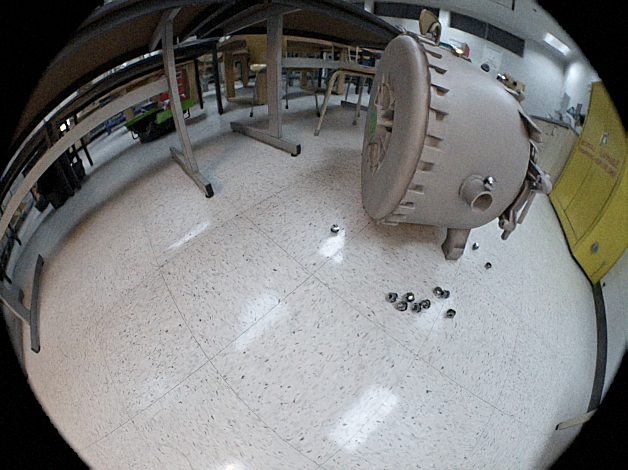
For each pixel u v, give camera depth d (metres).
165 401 0.230
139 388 0.226
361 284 0.457
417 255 0.522
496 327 0.371
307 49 1.713
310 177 0.733
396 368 0.330
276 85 0.638
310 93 2.167
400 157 0.291
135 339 0.299
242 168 0.764
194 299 0.396
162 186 0.682
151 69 0.932
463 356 0.334
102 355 0.235
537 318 0.367
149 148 1.015
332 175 0.752
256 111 1.431
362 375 0.323
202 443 0.190
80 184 0.716
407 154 0.273
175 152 0.772
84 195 0.671
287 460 0.198
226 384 0.289
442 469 0.150
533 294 0.430
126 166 0.857
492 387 0.265
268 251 0.502
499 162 0.243
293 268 0.474
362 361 0.342
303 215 0.594
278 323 0.385
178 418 0.213
